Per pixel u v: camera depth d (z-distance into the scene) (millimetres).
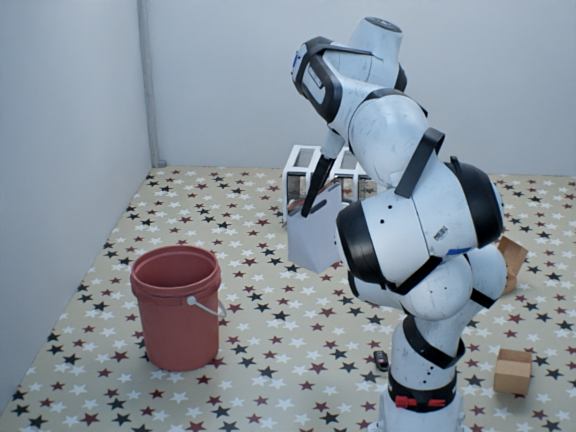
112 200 2384
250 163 2726
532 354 1860
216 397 1763
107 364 1864
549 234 2318
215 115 2676
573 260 2196
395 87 1494
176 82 2647
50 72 1936
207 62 2612
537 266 2177
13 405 1741
